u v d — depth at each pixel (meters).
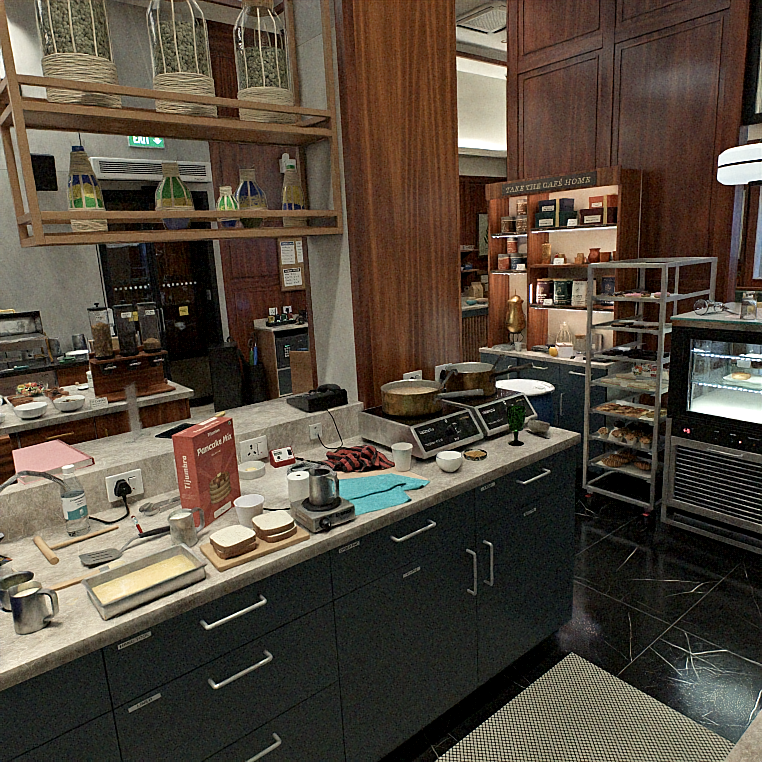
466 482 2.029
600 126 4.150
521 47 4.536
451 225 2.730
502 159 9.372
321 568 1.695
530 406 2.594
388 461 2.233
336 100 2.342
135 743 1.410
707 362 3.769
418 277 2.646
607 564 3.237
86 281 5.857
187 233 2.047
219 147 6.516
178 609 1.419
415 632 1.988
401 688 1.982
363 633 1.835
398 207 2.519
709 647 2.556
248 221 2.339
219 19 6.257
